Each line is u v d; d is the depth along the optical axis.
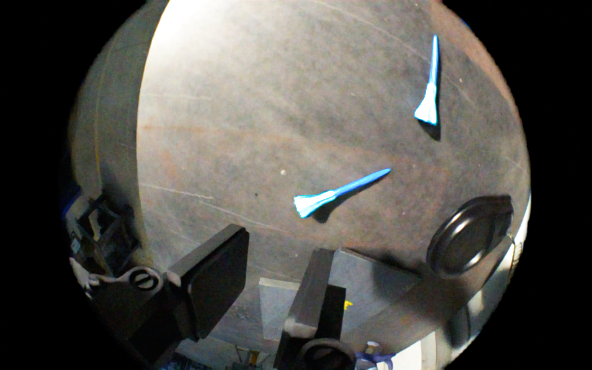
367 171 0.174
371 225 0.198
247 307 0.296
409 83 0.135
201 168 0.190
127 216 1.438
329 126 0.161
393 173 0.172
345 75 0.141
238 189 0.196
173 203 0.215
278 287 0.242
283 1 0.116
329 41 0.130
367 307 0.241
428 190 0.174
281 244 0.221
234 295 0.077
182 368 4.525
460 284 0.238
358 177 0.177
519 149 0.125
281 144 0.172
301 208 0.176
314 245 0.217
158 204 0.219
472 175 0.160
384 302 0.234
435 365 0.220
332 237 0.209
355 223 0.199
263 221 0.209
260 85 0.151
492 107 0.121
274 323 0.283
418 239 0.201
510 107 0.107
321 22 0.123
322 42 0.131
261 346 0.391
